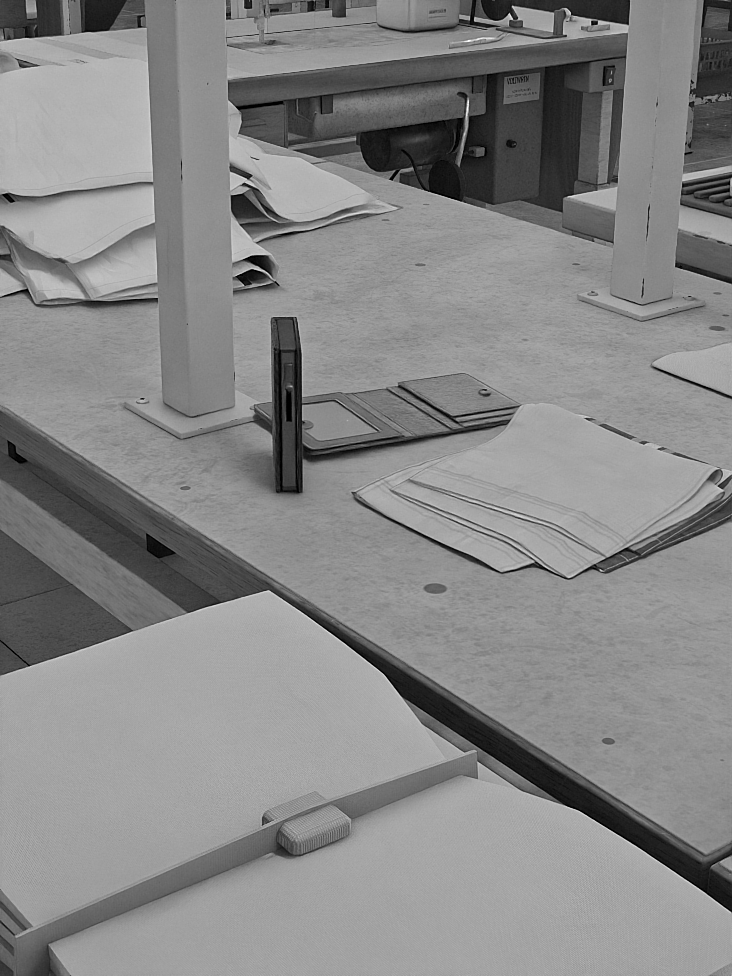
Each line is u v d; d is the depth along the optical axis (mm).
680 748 810
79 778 704
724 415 1225
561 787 796
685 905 628
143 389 1266
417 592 960
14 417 1213
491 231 1700
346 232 1692
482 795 710
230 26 2992
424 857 661
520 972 593
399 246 1645
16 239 1514
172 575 1111
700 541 1026
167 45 1101
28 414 1215
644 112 1396
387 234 1686
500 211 4816
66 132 1661
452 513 1038
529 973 592
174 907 644
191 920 631
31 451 1201
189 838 683
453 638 910
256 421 1206
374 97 2870
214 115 1126
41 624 2497
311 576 978
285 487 1088
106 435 1179
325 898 637
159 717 750
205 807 698
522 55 2815
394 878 647
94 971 602
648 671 879
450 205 1798
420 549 1013
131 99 1722
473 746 810
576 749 809
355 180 1902
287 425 1071
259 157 1817
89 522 1187
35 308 1450
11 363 1317
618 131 3187
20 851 665
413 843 673
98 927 636
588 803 783
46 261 1518
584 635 914
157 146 1142
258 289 1507
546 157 3310
